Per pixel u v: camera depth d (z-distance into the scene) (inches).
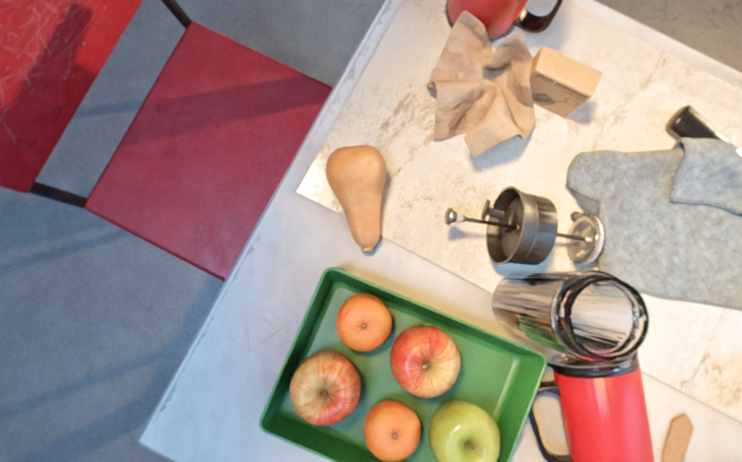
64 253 50.69
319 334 20.84
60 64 25.84
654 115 22.04
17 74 23.88
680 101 22.12
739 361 20.82
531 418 19.28
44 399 49.01
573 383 18.25
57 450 48.46
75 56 26.46
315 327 20.80
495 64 20.90
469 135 19.78
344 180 19.19
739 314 21.05
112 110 52.44
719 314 21.04
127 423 48.81
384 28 22.53
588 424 17.91
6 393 49.06
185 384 20.69
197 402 20.61
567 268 21.23
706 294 20.96
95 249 50.75
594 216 19.83
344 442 20.14
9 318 49.90
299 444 18.80
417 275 21.26
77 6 25.21
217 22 53.63
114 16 27.62
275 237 21.41
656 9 54.11
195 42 34.37
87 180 51.57
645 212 21.02
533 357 19.78
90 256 50.67
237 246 32.77
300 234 21.44
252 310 21.06
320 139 21.92
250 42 53.38
